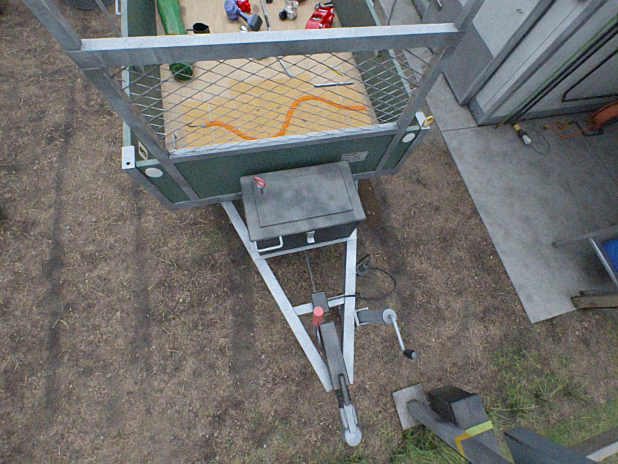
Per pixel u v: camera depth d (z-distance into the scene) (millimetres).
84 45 534
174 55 581
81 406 1324
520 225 2011
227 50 599
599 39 1637
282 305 1150
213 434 1350
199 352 1469
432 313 1703
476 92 2259
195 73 1455
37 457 1240
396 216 1914
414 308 1700
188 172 1001
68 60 2033
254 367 1477
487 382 1599
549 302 1822
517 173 2184
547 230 2025
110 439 1294
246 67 1516
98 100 1944
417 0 2733
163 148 859
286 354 1517
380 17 2677
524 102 2137
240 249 1694
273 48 621
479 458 922
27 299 1455
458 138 2237
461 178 2104
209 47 583
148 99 1181
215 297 1575
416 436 1457
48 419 1292
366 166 1310
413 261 1809
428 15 2510
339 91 1394
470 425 1123
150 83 1248
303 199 1020
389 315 852
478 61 2082
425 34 685
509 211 2043
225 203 1279
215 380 1432
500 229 1977
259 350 1506
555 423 1565
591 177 2269
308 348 1103
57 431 1280
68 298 1481
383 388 1519
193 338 1488
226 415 1384
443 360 1611
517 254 1921
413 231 1889
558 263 1937
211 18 1617
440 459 1432
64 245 1573
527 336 1727
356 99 1389
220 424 1368
